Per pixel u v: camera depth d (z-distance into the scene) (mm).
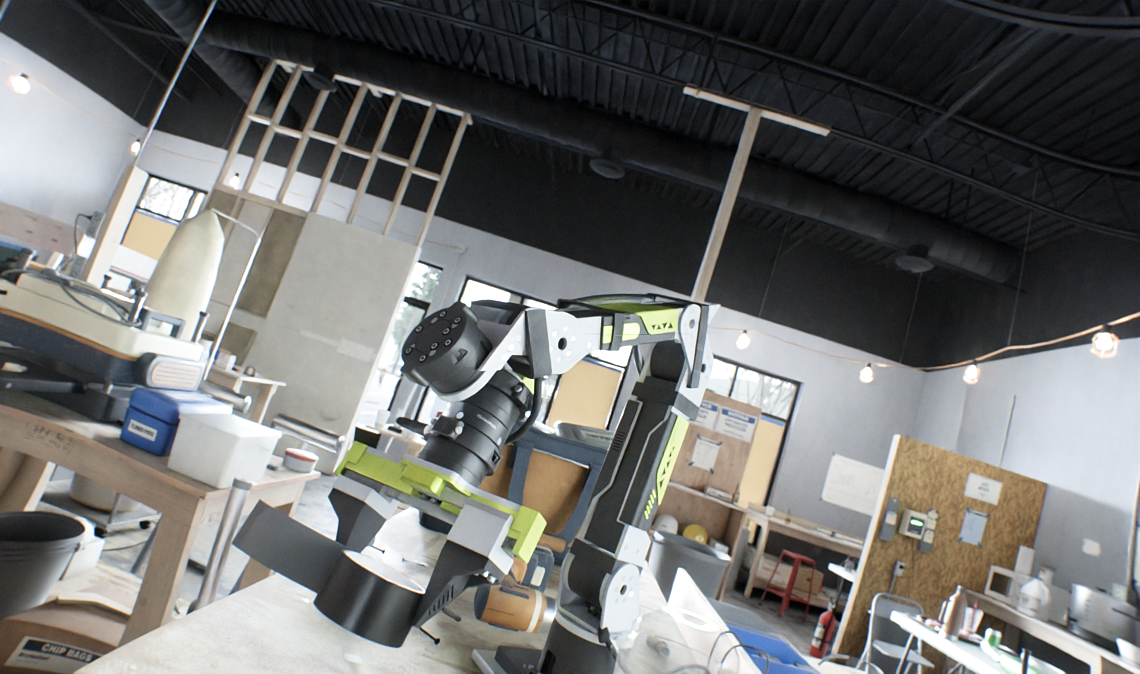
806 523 7760
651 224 8446
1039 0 3569
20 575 1596
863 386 8048
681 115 6367
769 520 6926
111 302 1766
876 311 8195
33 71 7105
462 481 467
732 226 8416
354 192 8608
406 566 968
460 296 8489
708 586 4147
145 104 8766
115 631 1543
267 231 6368
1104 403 4835
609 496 692
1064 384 5328
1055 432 5257
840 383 8061
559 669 646
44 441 1509
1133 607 4003
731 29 4866
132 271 6992
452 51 6608
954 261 5397
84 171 8076
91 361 1683
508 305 523
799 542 7767
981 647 3229
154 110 8901
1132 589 4280
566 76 6288
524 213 8510
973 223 6393
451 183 8598
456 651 716
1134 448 4502
